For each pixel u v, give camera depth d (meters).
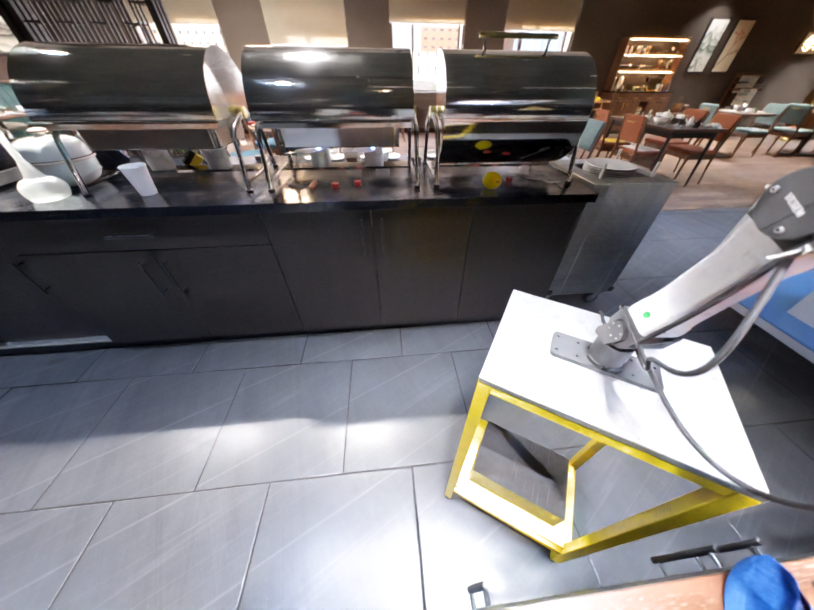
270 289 1.421
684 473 0.429
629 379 0.515
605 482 1.141
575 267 1.729
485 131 1.119
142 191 1.123
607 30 6.275
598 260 1.711
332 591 0.897
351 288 1.474
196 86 0.946
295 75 0.970
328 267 1.370
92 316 1.412
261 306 1.489
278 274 1.366
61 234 1.126
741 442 0.439
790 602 0.298
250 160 1.579
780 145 6.405
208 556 0.958
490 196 1.172
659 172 4.615
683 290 0.368
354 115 1.032
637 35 6.391
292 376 1.517
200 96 0.956
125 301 1.374
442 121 1.116
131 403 1.387
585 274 1.778
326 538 0.997
